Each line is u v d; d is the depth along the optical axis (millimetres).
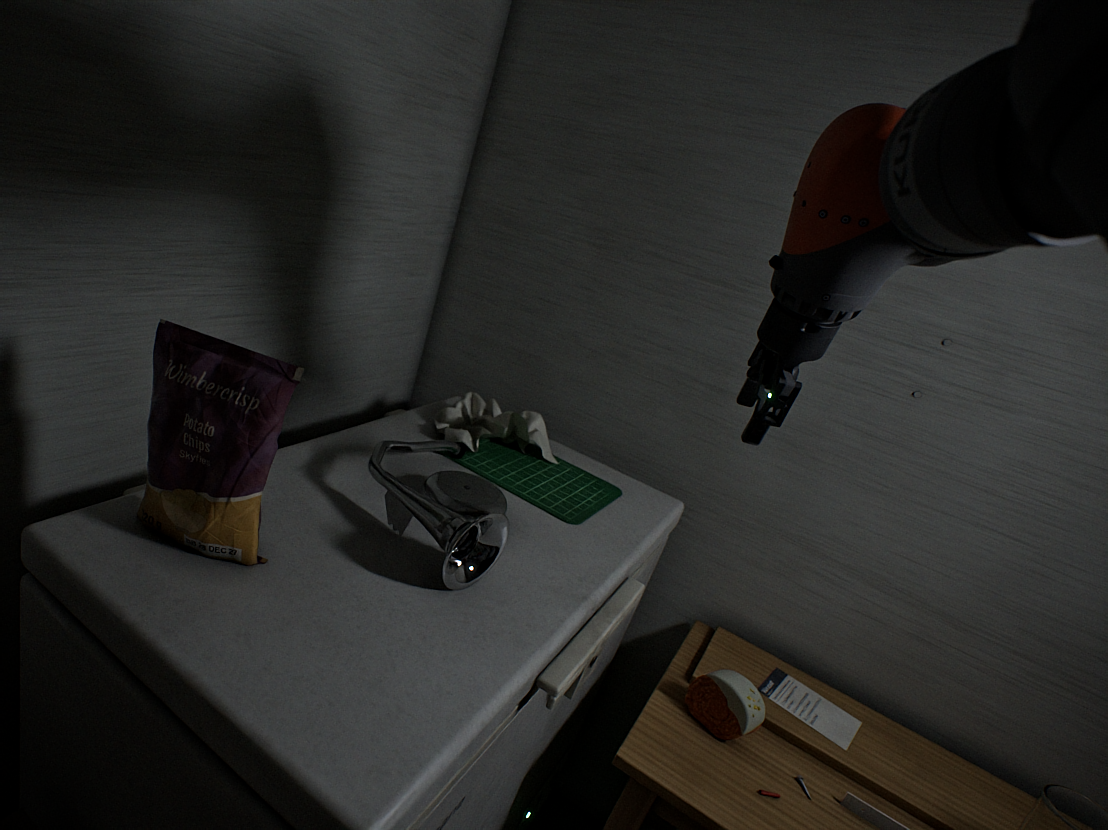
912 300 1071
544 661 789
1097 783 1061
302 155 1082
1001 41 957
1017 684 1092
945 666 1143
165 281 977
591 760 1586
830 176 640
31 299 833
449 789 689
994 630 1095
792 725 1107
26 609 805
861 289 685
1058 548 1030
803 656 1270
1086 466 994
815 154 667
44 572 756
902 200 506
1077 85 279
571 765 1621
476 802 846
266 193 1057
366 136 1178
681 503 1268
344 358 1397
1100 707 1040
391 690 678
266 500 943
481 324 1526
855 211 637
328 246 1219
